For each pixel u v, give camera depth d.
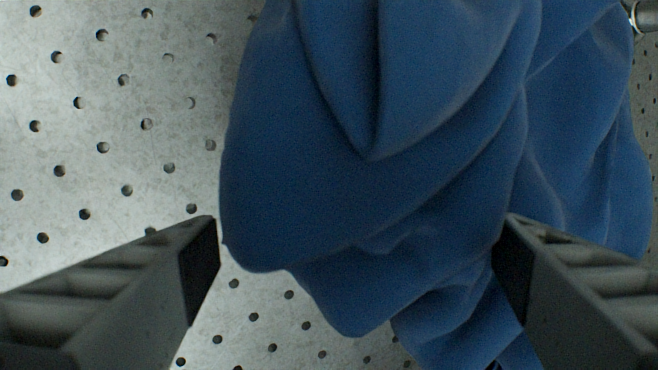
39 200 0.218
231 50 0.249
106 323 0.074
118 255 0.108
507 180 0.121
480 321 0.160
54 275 0.091
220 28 0.245
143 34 0.229
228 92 0.252
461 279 0.143
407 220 0.127
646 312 0.075
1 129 0.205
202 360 0.266
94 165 0.227
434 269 0.128
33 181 0.215
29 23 0.204
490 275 0.159
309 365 0.297
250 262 0.111
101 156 0.228
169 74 0.237
